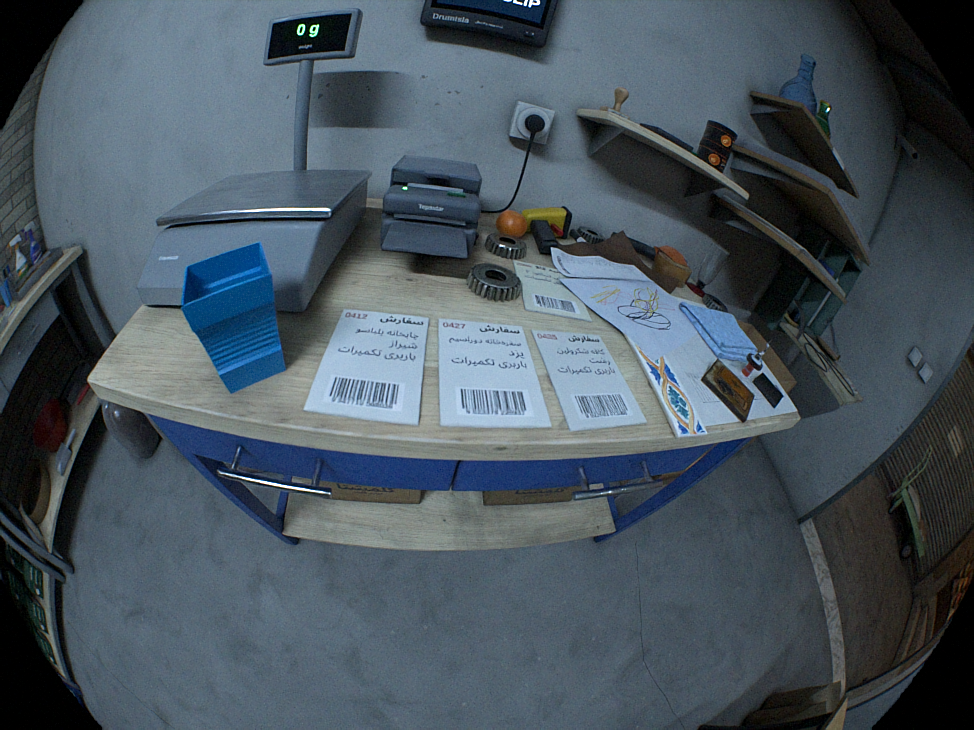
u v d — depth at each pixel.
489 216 0.691
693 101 0.505
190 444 0.282
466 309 0.398
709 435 0.337
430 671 0.586
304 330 0.309
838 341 1.047
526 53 0.454
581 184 0.687
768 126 0.504
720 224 0.764
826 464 1.027
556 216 0.630
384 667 0.563
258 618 0.540
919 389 0.429
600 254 0.641
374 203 0.630
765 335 1.174
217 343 0.198
